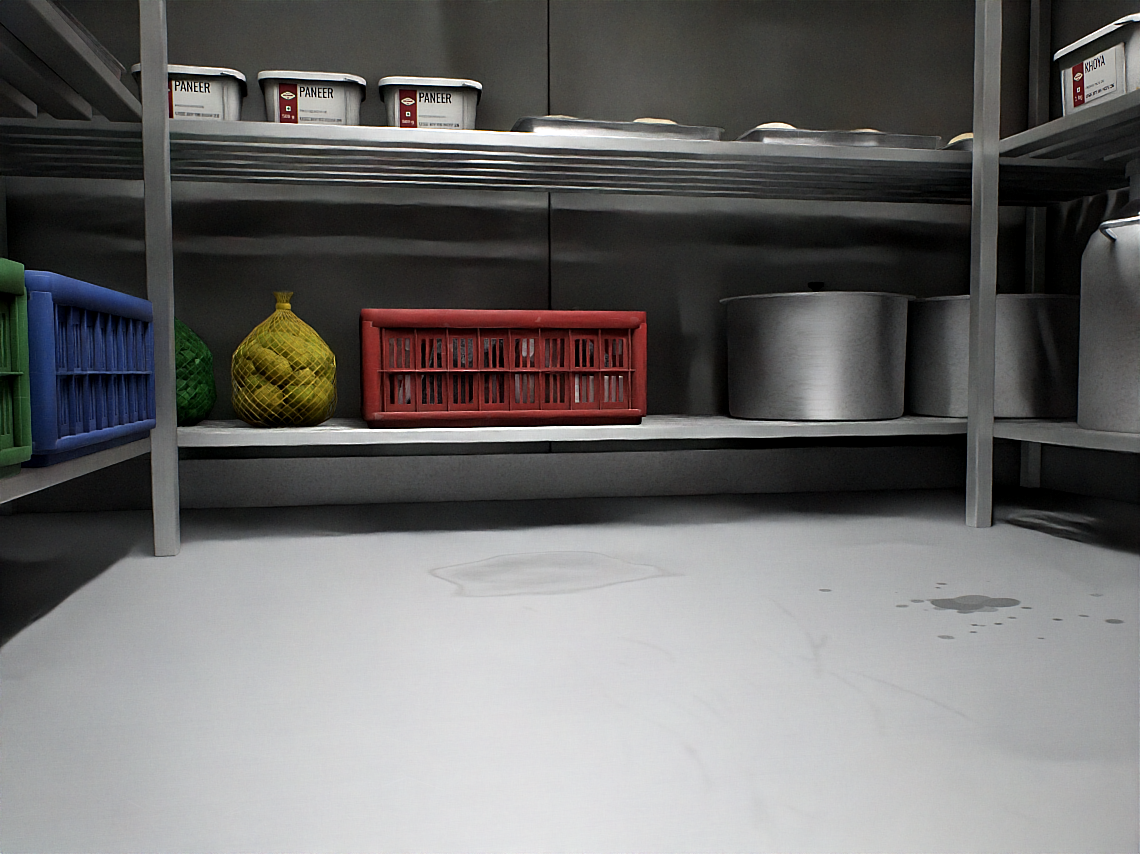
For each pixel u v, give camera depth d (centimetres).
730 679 78.7
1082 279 140.1
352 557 130.3
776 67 192.3
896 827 53.2
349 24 177.4
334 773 60.6
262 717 70.4
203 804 56.3
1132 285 129.0
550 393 149.7
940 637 90.8
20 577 118.4
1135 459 178.3
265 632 93.2
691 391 192.8
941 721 69.2
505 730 67.7
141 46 127.2
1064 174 167.6
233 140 139.9
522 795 57.4
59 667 82.4
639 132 151.4
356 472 181.4
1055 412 167.1
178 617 99.0
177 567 124.1
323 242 178.6
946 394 170.7
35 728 68.4
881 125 197.0
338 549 136.2
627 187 177.0
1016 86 201.9
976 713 70.8
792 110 193.4
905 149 155.2
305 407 148.4
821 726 68.3
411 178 168.1
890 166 161.7
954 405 169.8
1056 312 165.4
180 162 154.6
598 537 145.2
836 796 57.1
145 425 121.9
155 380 129.7
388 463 182.3
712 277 192.3
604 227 187.9
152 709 72.1
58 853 50.7
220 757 63.2
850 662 83.1
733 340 170.3
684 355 192.2
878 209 197.8
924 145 160.0
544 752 63.8
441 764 61.9
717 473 194.1
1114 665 82.1
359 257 179.9
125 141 140.5
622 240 188.7
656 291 190.4
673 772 60.6
